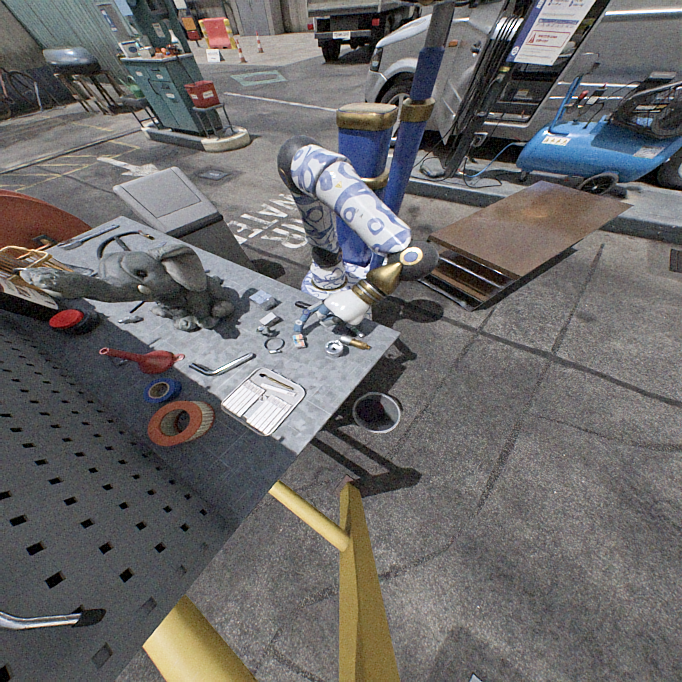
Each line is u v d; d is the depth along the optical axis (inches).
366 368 15.94
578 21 44.71
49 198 105.07
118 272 11.43
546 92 74.93
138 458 12.52
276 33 445.61
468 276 54.49
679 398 42.43
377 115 17.09
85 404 14.50
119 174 115.54
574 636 28.20
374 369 49.22
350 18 211.59
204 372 15.87
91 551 7.40
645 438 39.26
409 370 48.62
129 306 20.63
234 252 53.80
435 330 53.72
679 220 62.06
